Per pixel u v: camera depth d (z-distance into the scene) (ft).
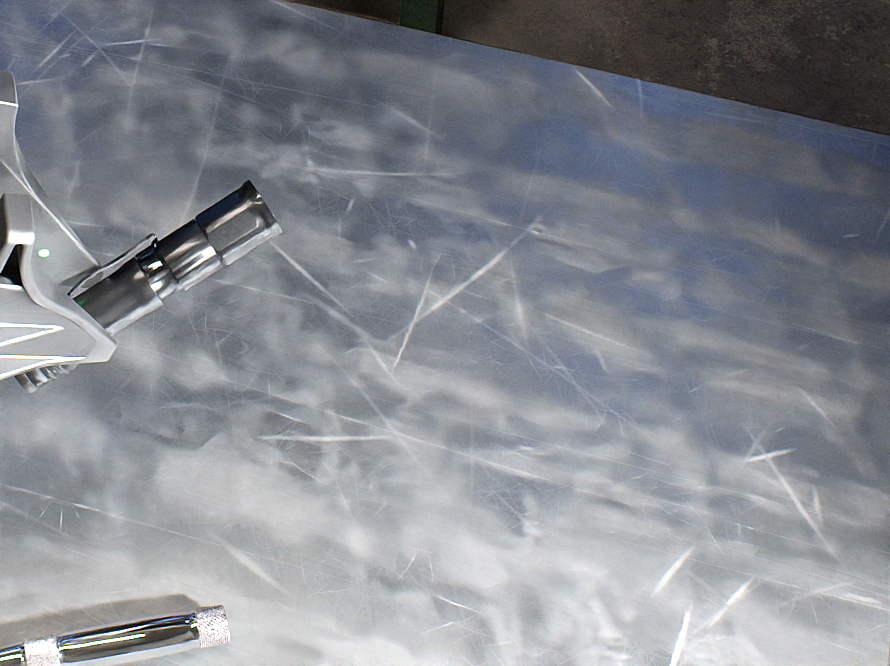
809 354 2.386
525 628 2.098
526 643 2.083
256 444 2.328
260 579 2.173
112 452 2.331
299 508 2.249
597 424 2.321
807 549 2.153
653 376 2.375
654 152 2.699
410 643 2.093
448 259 2.557
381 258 2.565
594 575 2.148
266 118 2.802
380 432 2.332
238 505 2.257
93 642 2.039
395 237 2.595
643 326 2.442
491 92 2.820
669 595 2.119
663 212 2.603
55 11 3.029
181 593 2.163
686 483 2.241
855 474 2.232
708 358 2.392
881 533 2.162
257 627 2.122
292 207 2.652
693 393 2.349
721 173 2.657
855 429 2.286
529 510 2.226
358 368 2.415
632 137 2.726
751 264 2.516
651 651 2.063
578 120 2.761
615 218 2.600
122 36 2.970
